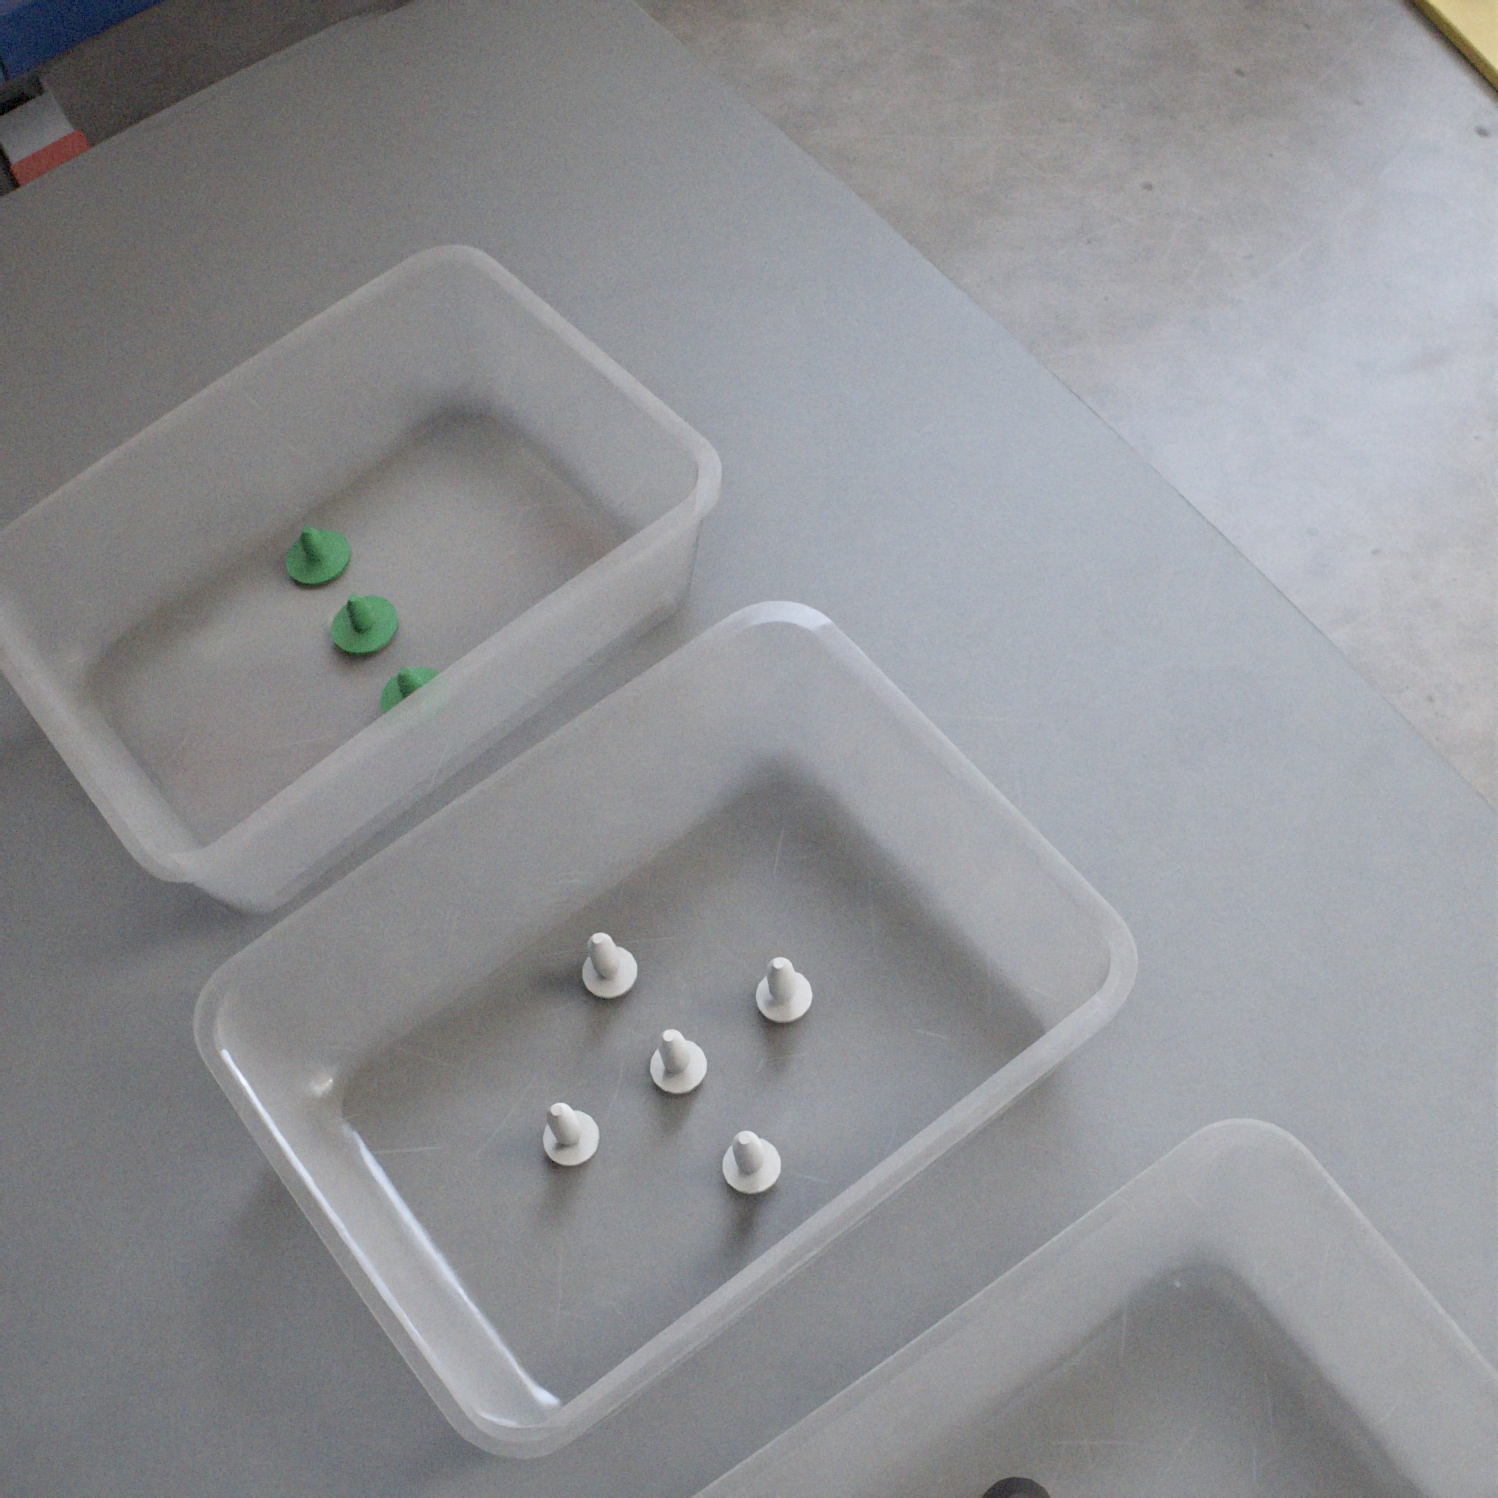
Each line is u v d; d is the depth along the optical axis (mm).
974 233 886
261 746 551
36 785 545
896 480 597
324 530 581
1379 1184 492
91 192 671
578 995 515
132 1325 470
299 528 589
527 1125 498
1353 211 900
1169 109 934
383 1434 459
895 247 647
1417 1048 510
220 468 602
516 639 569
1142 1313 477
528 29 711
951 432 607
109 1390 462
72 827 538
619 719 555
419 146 677
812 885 531
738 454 602
